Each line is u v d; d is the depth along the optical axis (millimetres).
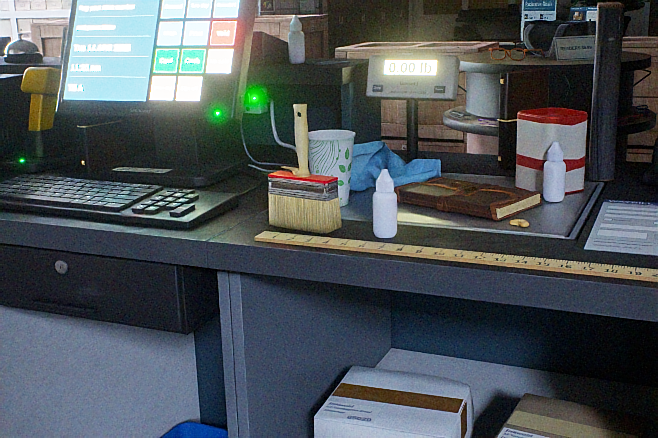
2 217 1295
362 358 1684
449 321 1774
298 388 1412
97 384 1733
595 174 1418
